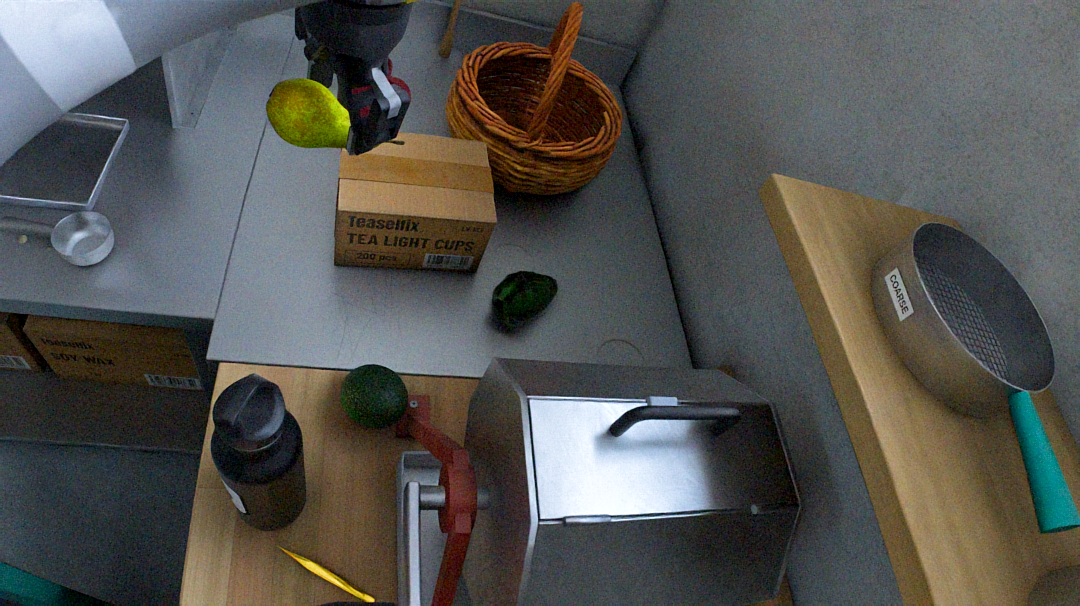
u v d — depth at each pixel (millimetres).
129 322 661
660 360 889
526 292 795
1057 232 430
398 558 593
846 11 676
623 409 403
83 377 1136
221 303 692
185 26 209
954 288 441
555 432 375
